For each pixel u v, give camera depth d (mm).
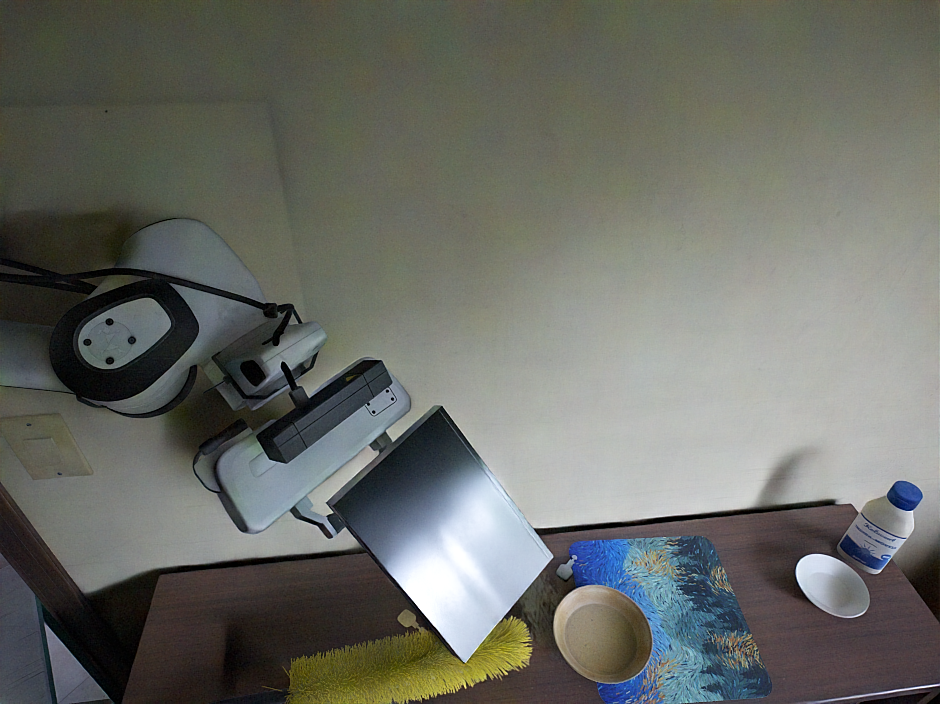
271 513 521
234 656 886
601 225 703
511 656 834
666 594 977
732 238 739
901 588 997
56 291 664
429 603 584
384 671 815
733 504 1112
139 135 574
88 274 503
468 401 855
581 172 658
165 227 534
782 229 741
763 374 901
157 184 606
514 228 691
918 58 628
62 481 848
